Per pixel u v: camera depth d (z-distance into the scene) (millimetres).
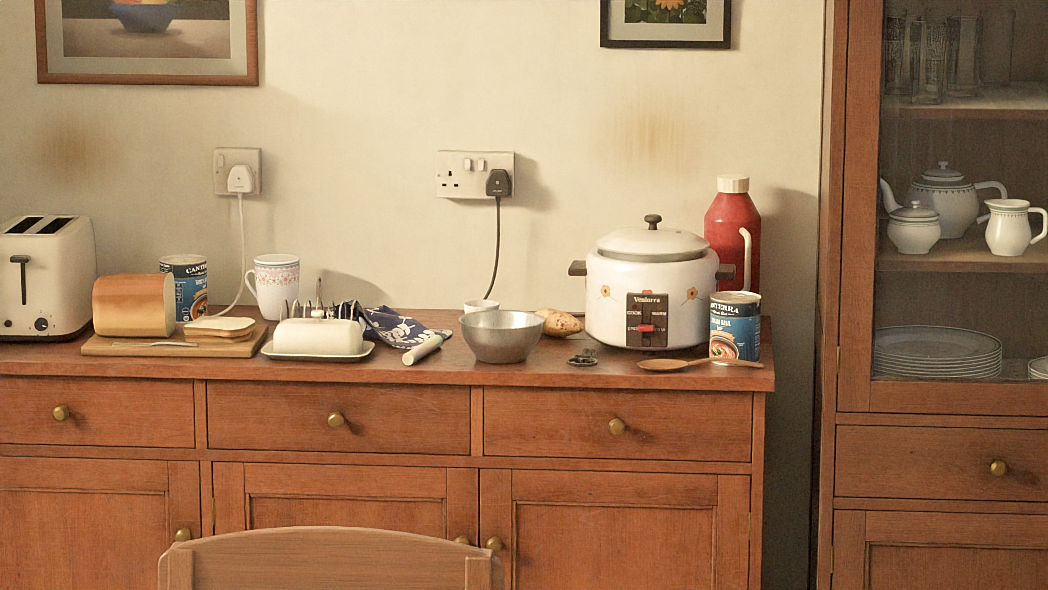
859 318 4055
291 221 4565
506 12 4447
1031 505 4098
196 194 4570
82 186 4585
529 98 4477
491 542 4129
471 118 4494
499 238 4486
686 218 4500
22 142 4577
